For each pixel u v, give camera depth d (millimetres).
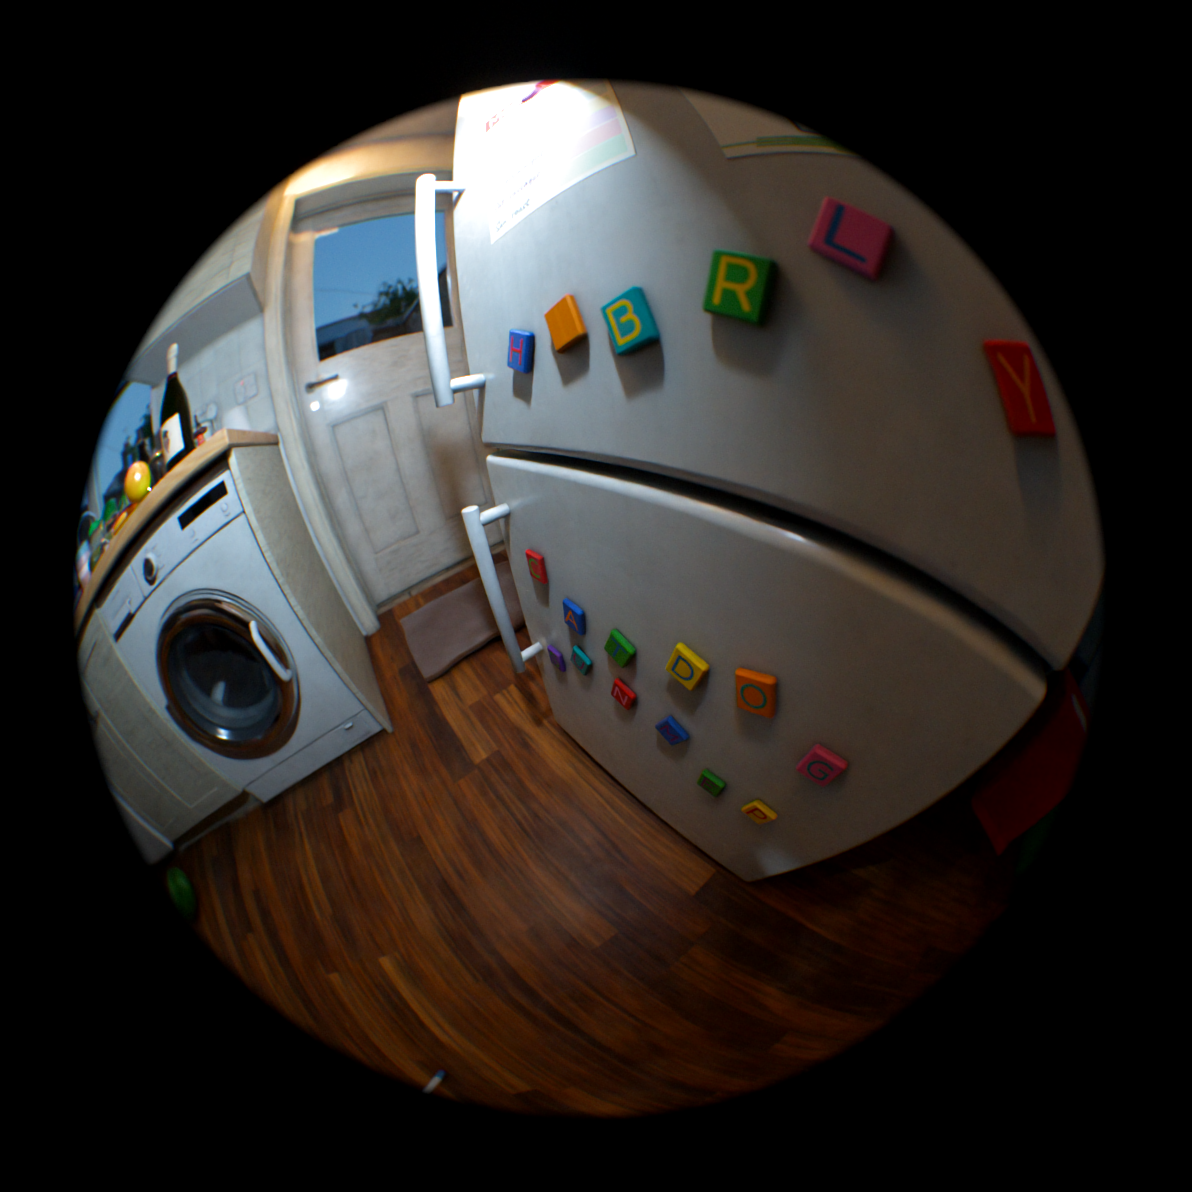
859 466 105
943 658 96
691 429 168
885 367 70
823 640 161
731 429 149
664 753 396
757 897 400
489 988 271
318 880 386
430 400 1109
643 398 180
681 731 326
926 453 74
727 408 144
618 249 119
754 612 196
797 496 139
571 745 762
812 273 65
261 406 519
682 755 361
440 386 269
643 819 594
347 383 816
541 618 494
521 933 392
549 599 437
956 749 90
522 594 510
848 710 160
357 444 984
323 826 522
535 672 965
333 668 626
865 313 60
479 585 1331
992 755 63
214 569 332
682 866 495
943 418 59
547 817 614
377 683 952
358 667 803
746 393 131
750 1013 162
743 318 101
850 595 137
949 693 95
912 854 310
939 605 96
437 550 1441
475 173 99
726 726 271
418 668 1004
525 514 375
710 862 490
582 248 131
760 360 115
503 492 393
